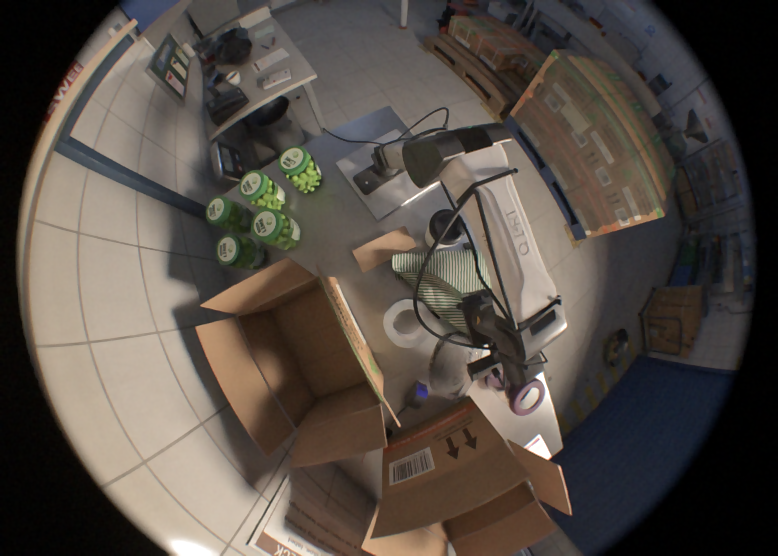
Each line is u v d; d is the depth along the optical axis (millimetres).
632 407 898
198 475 160
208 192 689
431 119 1599
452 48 1671
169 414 201
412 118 1598
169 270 380
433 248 215
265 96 801
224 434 289
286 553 121
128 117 258
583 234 1372
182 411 233
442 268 565
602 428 1008
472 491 222
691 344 601
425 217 626
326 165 645
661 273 1452
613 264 1466
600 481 524
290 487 314
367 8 1879
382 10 1866
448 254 581
